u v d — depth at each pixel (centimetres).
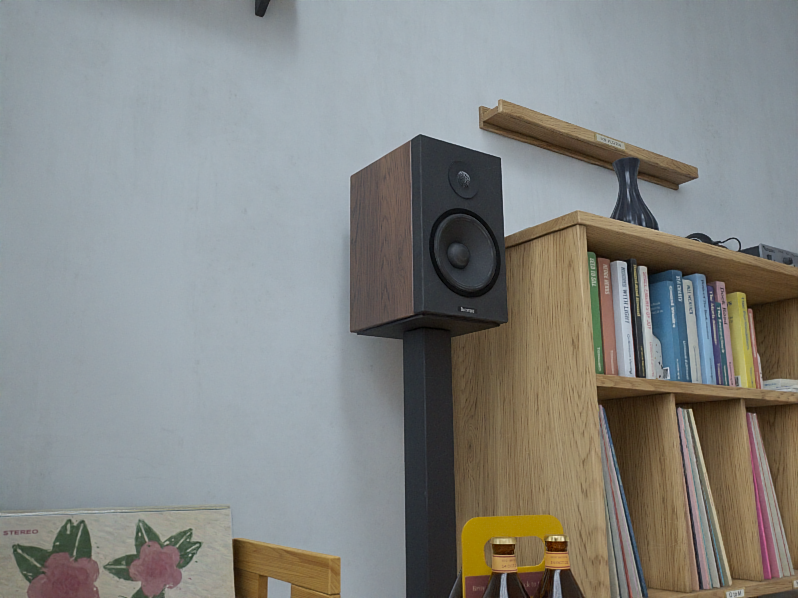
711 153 222.7
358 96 152.0
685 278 154.9
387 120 155.1
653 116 209.3
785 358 186.4
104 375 114.5
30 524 97.4
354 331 132.5
